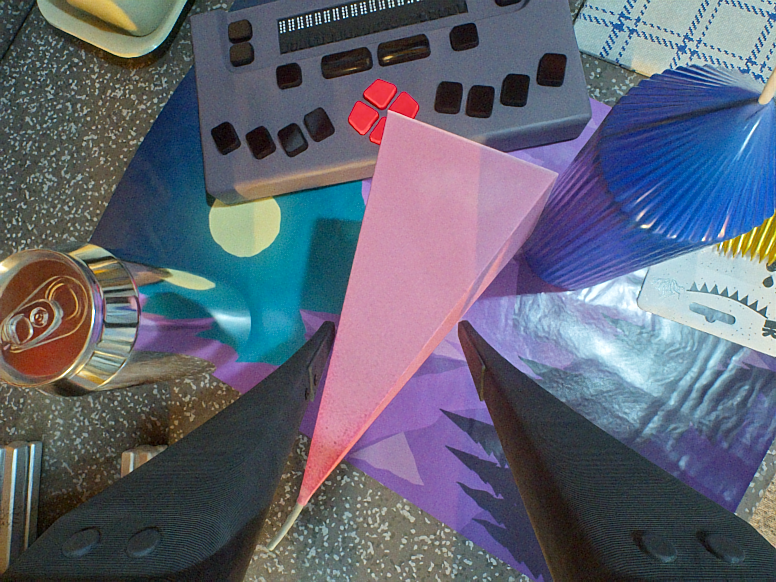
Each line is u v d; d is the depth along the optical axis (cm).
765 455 23.8
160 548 6.0
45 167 31.7
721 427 24.1
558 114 24.4
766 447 23.7
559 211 18.3
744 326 24.2
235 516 7.1
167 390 28.9
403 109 25.3
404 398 26.5
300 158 26.1
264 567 26.9
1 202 32.0
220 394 28.3
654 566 5.6
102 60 31.9
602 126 14.0
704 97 11.4
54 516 29.1
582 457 8.0
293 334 27.9
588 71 27.0
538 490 8.0
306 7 28.1
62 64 32.4
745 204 12.0
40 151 31.9
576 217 16.5
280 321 28.1
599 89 26.8
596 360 25.3
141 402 29.0
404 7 27.1
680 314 24.7
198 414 28.4
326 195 28.4
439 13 26.6
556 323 25.7
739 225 12.5
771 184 11.9
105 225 30.5
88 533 6.2
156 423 28.8
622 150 13.0
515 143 25.8
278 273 28.4
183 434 28.4
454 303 14.7
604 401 25.0
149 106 31.0
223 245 29.2
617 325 25.3
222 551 6.5
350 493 26.6
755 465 23.7
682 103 11.8
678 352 24.7
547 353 25.7
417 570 25.7
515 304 26.1
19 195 31.8
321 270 28.0
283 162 26.2
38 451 29.2
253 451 8.5
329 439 16.1
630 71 26.6
